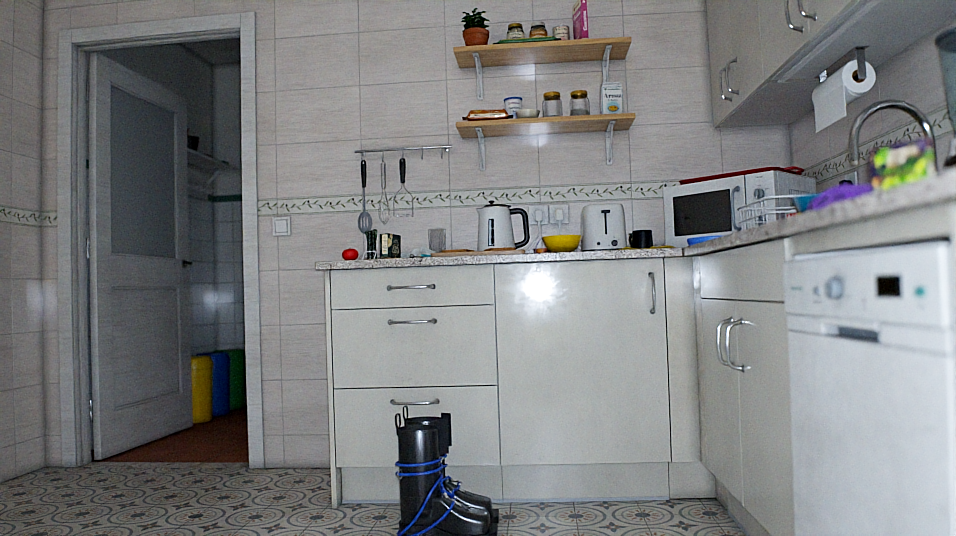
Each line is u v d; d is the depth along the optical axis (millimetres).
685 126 2954
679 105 2959
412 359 2434
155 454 3370
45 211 3184
